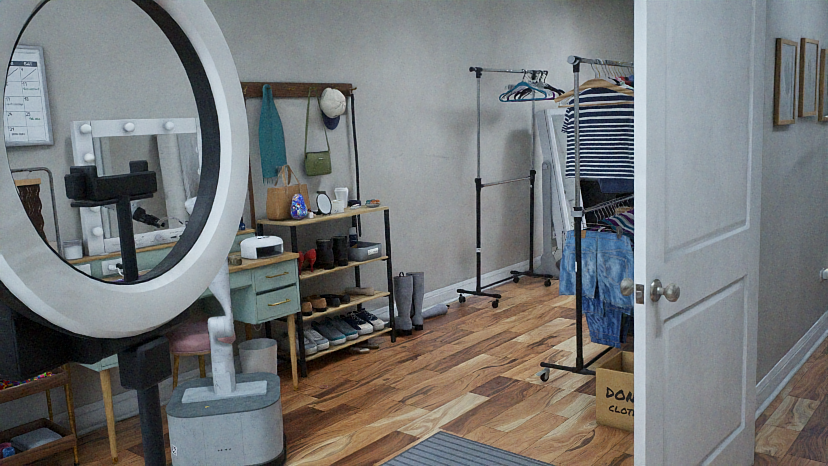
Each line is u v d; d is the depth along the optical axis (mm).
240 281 3596
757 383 3405
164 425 3571
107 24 3505
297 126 4455
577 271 3715
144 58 3662
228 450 2944
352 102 4739
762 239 3313
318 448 3234
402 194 5249
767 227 3365
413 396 3797
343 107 4577
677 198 2143
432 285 5586
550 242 6388
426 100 5389
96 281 575
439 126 5528
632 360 3504
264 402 3007
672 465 2257
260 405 2976
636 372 2075
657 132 2004
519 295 5852
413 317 4998
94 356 579
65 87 3372
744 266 2633
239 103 742
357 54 4810
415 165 5340
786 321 3763
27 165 3265
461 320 5199
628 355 3513
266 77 4252
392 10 5043
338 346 4388
